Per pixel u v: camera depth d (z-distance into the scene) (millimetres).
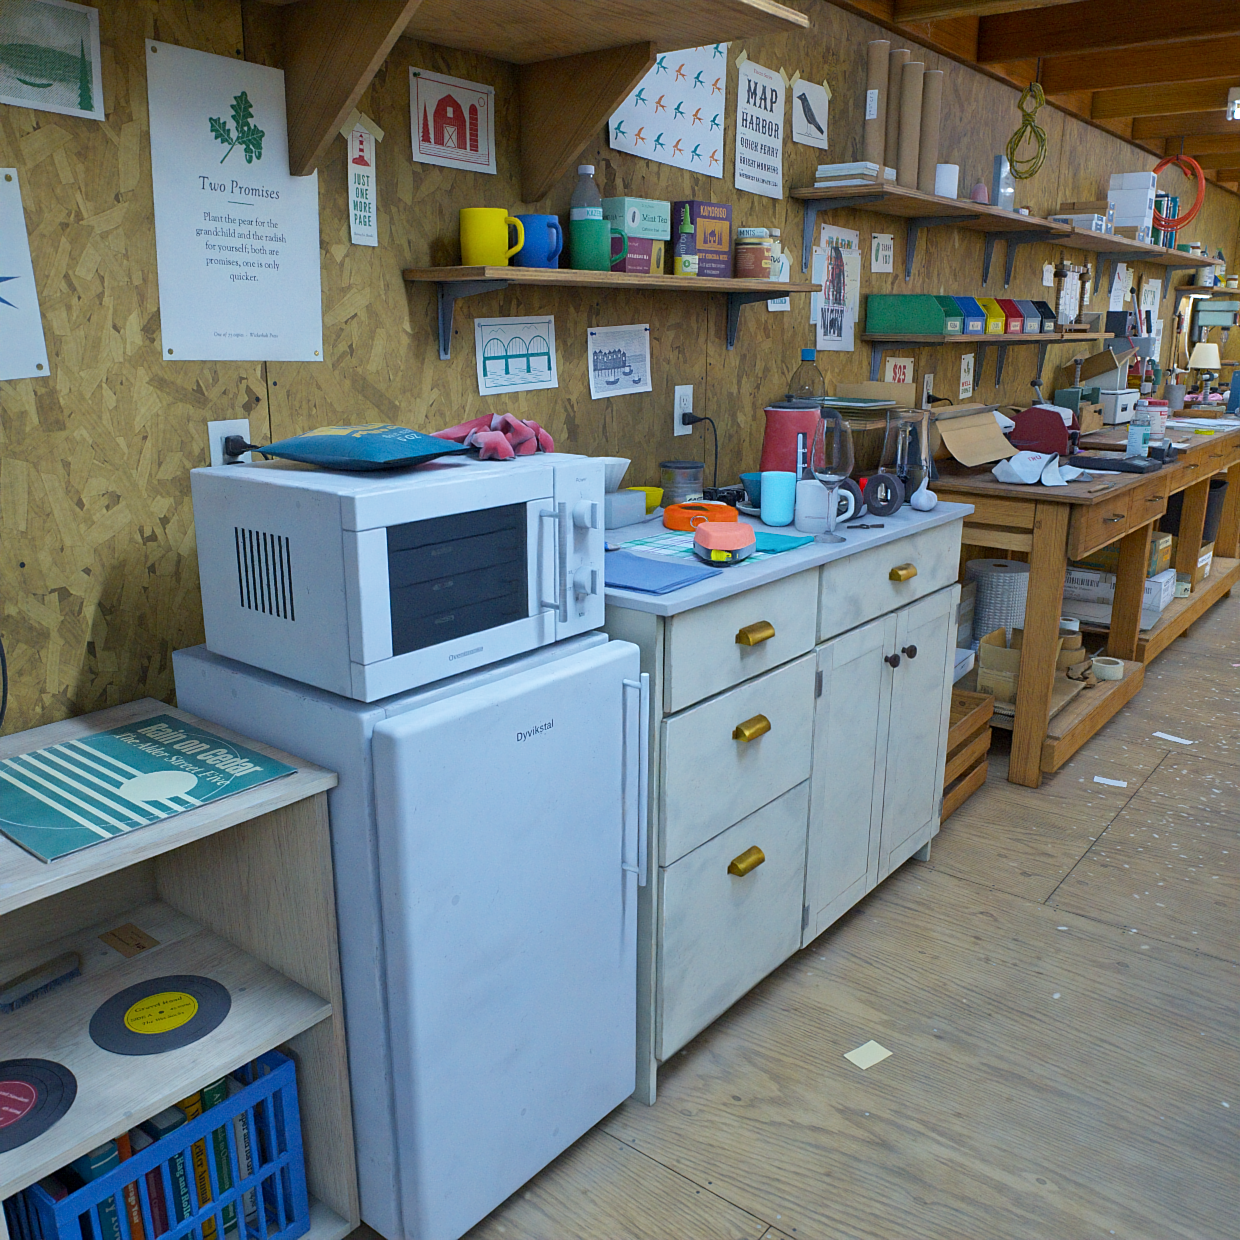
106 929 1621
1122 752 3469
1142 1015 2145
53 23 1388
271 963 1531
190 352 1615
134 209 1515
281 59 1648
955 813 3039
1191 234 6104
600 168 2240
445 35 1807
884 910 2538
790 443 2502
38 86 1387
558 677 1528
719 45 2476
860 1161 1772
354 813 1395
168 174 1542
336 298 1800
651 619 1674
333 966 1445
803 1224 1646
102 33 1439
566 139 1990
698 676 1756
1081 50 3264
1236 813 3034
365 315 1850
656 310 2461
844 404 2839
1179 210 5035
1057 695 3387
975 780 3150
